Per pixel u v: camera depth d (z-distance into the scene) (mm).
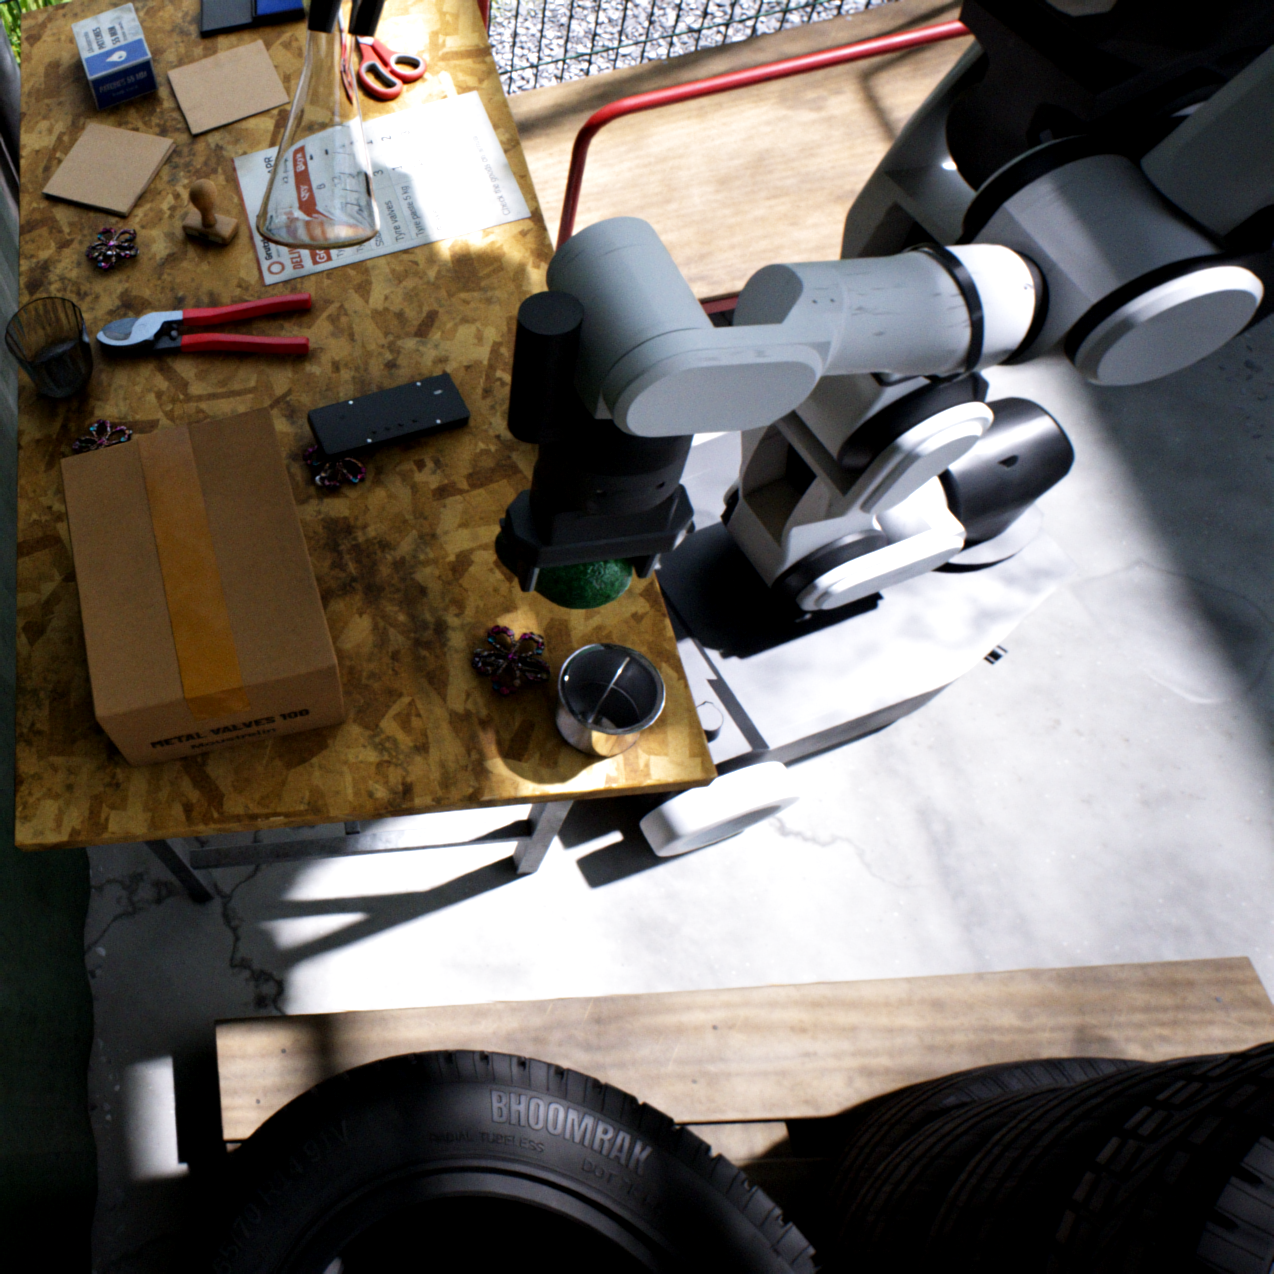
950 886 1448
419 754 933
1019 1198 790
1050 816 1457
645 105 1397
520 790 900
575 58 2298
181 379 1181
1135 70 722
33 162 1399
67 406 1201
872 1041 1274
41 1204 1271
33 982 1357
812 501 1207
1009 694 1537
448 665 963
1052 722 1508
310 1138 936
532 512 765
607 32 2310
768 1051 1294
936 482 1362
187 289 1238
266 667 854
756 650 1483
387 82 1307
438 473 1053
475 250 1165
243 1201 927
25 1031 1315
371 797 926
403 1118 925
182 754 974
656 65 1974
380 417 1068
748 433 1278
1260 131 530
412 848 1428
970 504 1352
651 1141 879
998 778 1492
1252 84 535
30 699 1047
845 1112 1250
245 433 960
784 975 1447
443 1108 922
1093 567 1587
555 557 754
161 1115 1550
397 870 1626
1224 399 1651
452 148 1238
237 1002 1595
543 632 956
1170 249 552
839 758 1552
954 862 1460
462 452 1057
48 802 994
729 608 1517
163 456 969
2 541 1502
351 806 927
